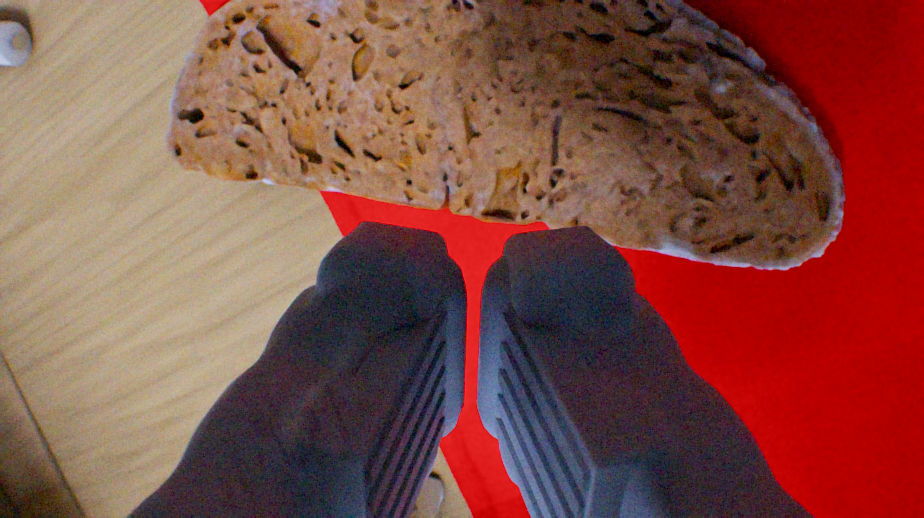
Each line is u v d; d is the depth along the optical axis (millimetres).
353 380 92
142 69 251
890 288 186
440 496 235
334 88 213
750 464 85
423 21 201
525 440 103
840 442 196
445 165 206
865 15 180
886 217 182
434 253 105
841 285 190
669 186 188
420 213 225
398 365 94
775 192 179
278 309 247
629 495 85
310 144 221
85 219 268
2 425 296
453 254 224
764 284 197
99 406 278
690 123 185
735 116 181
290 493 81
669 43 183
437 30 201
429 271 101
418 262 101
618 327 103
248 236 247
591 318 101
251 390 92
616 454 83
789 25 181
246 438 86
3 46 254
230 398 91
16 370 290
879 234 184
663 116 187
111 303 269
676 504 81
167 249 258
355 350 98
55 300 278
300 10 210
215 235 251
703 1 190
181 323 261
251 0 213
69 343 279
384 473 89
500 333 109
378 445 86
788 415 199
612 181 192
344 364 96
